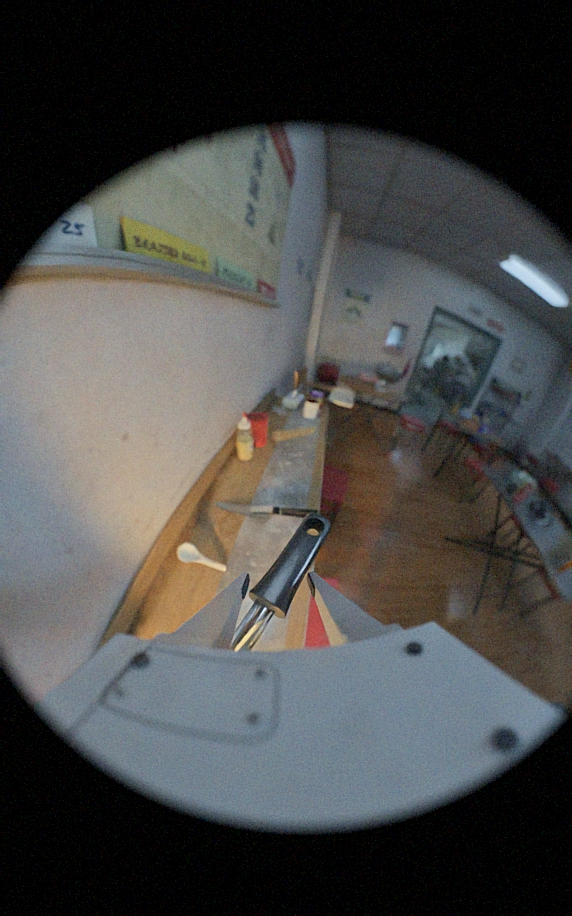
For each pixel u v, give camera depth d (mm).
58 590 161
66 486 183
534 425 3072
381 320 2745
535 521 814
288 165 309
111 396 234
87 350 167
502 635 906
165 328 296
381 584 1221
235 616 110
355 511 1694
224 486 660
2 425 87
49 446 150
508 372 2719
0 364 68
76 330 140
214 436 653
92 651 198
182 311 320
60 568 170
